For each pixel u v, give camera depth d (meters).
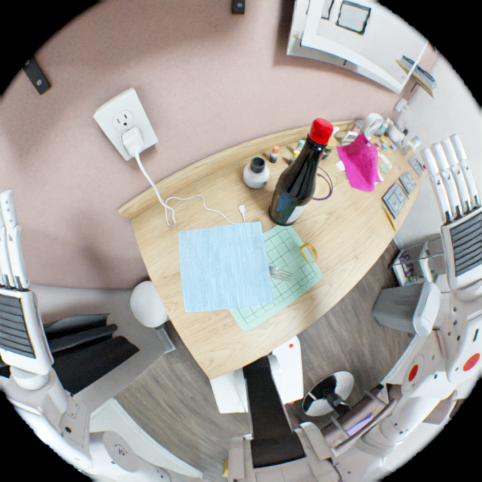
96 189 0.246
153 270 0.362
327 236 0.386
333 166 0.450
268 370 0.486
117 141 0.173
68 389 0.114
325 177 0.436
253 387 0.400
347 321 1.039
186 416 0.798
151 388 0.870
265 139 0.398
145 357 0.671
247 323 0.331
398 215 0.412
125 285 0.833
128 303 0.847
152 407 0.799
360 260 0.370
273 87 0.244
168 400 0.845
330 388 0.840
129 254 0.571
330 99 0.322
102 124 0.130
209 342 0.321
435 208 0.606
